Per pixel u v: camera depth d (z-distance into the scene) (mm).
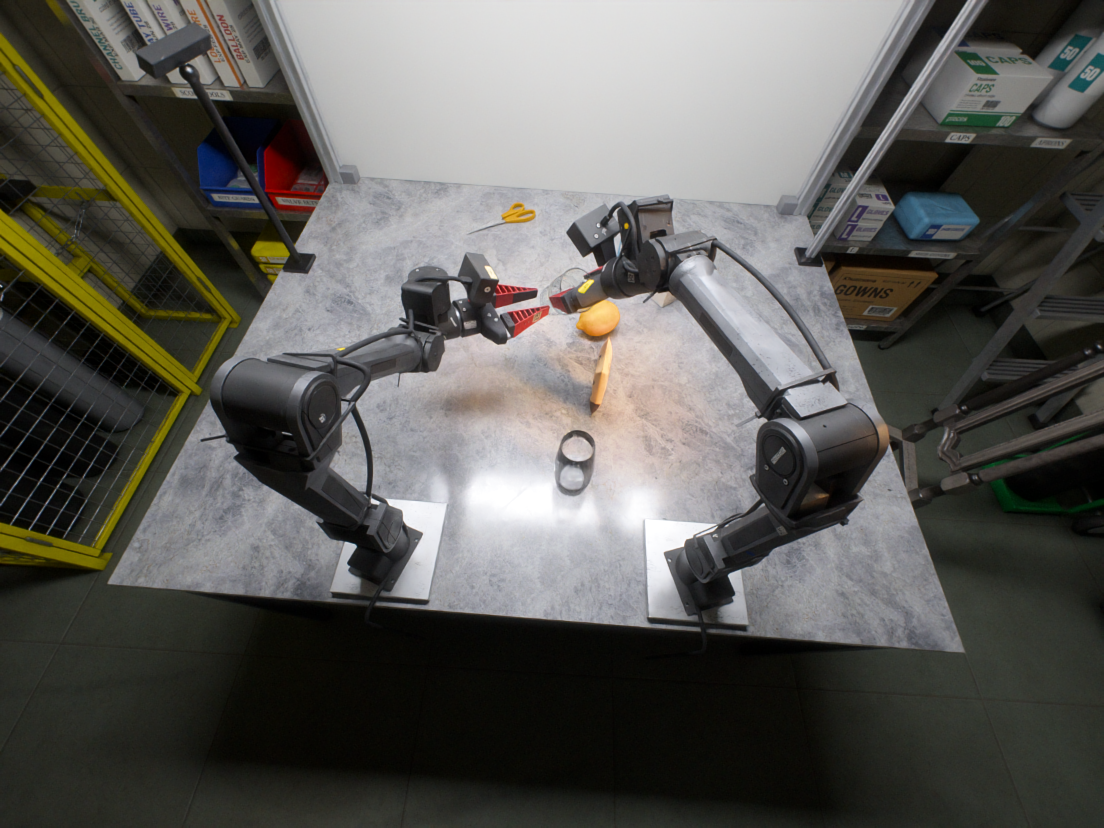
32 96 1152
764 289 1082
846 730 1250
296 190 1569
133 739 1193
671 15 913
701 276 486
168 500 771
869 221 1473
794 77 991
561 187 1255
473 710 1248
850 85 997
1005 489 1596
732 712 1264
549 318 1014
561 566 733
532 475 814
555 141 1147
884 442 367
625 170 1200
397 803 1142
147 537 738
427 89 1064
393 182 1262
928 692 1303
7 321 1255
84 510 1506
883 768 1208
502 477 811
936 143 1611
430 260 1101
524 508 782
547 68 1009
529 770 1184
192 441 830
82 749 1180
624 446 851
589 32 947
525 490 799
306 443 384
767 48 949
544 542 752
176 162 1400
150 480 1567
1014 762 1223
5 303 1467
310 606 1236
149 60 668
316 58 1024
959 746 1238
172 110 1650
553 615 694
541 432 861
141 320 1940
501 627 1359
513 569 728
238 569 716
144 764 1167
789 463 370
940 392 1864
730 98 1035
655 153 1156
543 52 984
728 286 476
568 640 1346
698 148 1137
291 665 1292
